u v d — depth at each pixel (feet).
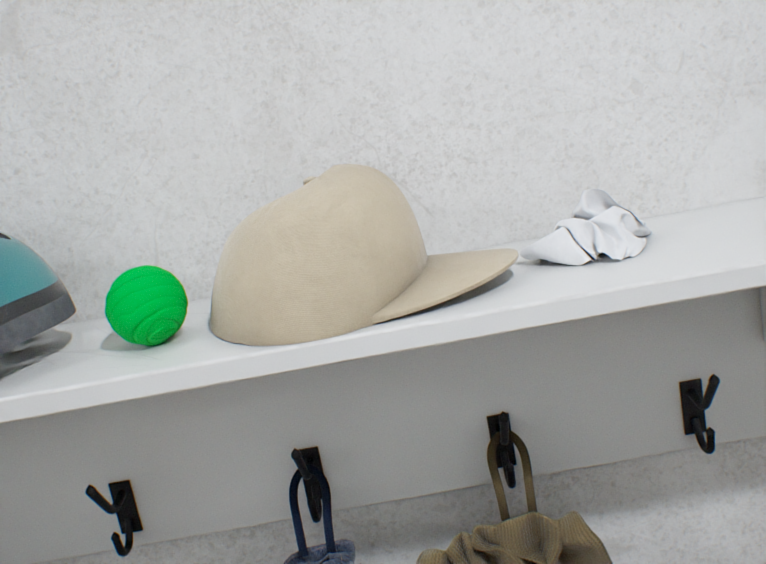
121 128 2.510
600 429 2.683
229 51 2.465
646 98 2.515
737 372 2.647
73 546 2.744
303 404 2.648
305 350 1.981
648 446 2.698
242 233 2.099
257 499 2.717
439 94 2.503
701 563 2.863
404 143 2.533
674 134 2.540
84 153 2.524
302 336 1.984
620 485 2.794
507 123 2.525
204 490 2.708
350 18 2.450
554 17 2.459
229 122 2.511
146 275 2.142
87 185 2.546
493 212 2.584
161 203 2.561
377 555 2.837
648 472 2.785
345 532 2.816
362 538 2.822
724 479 2.795
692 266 2.012
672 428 2.686
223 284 2.099
